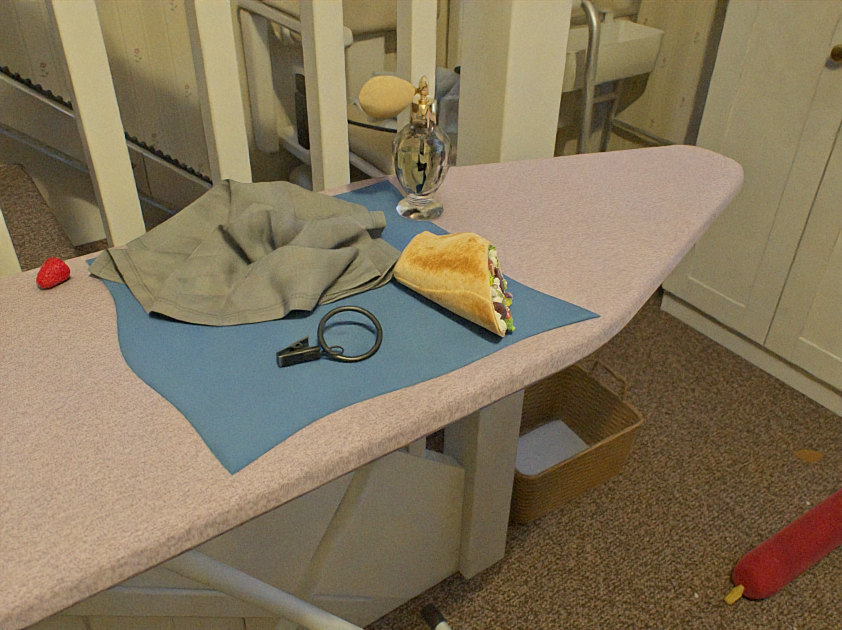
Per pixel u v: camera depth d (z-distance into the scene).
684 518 1.497
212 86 0.681
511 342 0.541
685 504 1.527
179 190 1.477
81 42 0.602
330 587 1.176
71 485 0.427
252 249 0.596
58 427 0.465
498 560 1.405
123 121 1.532
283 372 0.511
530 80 0.863
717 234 1.852
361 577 1.213
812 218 1.626
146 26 1.470
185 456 0.446
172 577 0.959
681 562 1.411
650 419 1.733
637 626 1.302
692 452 1.648
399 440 0.481
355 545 1.160
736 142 1.728
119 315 0.560
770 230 1.728
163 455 0.447
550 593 1.353
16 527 0.402
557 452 1.620
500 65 0.845
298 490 0.448
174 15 1.490
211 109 0.692
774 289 1.760
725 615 1.321
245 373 0.509
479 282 0.528
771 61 1.597
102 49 0.613
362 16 1.605
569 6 0.842
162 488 0.426
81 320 0.558
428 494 1.208
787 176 1.651
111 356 0.524
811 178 1.599
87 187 1.525
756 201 1.734
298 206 0.686
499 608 1.327
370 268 0.598
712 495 1.547
